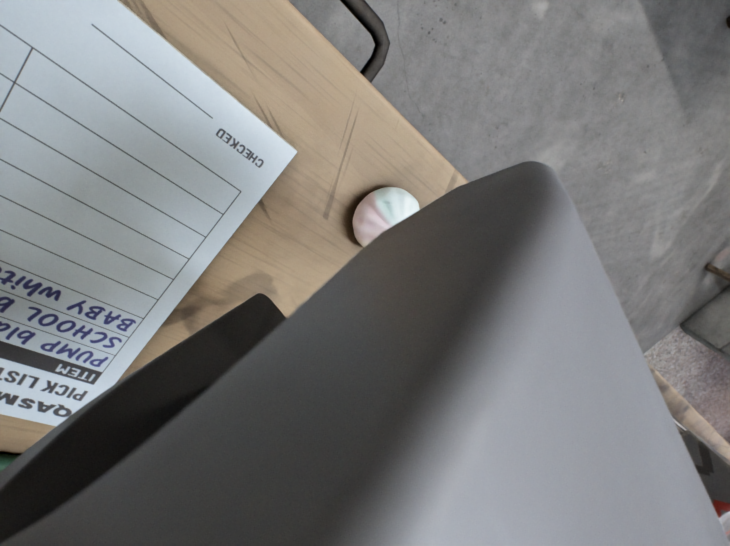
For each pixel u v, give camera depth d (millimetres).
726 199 1611
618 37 1086
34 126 138
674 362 2318
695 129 1352
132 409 69
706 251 1777
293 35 150
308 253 205
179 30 139
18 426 215
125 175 155
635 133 1288
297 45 152
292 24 148
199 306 205
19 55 126
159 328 205
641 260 1678
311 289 219
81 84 135
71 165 148
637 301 1845
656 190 1465
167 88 143
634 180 1405
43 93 133
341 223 201
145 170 156
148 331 197
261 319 102
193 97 146
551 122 1176
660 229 1598
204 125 153
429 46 961
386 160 189
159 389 74
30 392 198
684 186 1496
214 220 175
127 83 138
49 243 161
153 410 72
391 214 181
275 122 165
